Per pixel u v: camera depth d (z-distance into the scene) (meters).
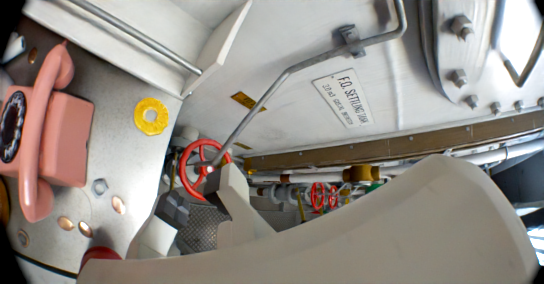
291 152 0.577
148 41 0.078
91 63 0.161
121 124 0.220
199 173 0.352
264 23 0.167
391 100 0.266
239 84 0.282
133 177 0.229
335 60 0.209
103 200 0.173
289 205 2.039
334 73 0.233
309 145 0.531
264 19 0.161
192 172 0.369
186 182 0.302
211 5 0.141
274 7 0.146
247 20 0.163
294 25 0.166
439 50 0.117
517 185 0.311
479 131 0.221
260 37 0.187
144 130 0.251
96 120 0.179
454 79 0.135
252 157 0.693
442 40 0.105
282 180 0.714
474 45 0.085
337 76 0.236
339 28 0.160
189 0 0.131
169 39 0.131
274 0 0.137
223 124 0.448
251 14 0.155
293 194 0.814
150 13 0.109
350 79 0.237
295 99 0.311
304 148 0.539
